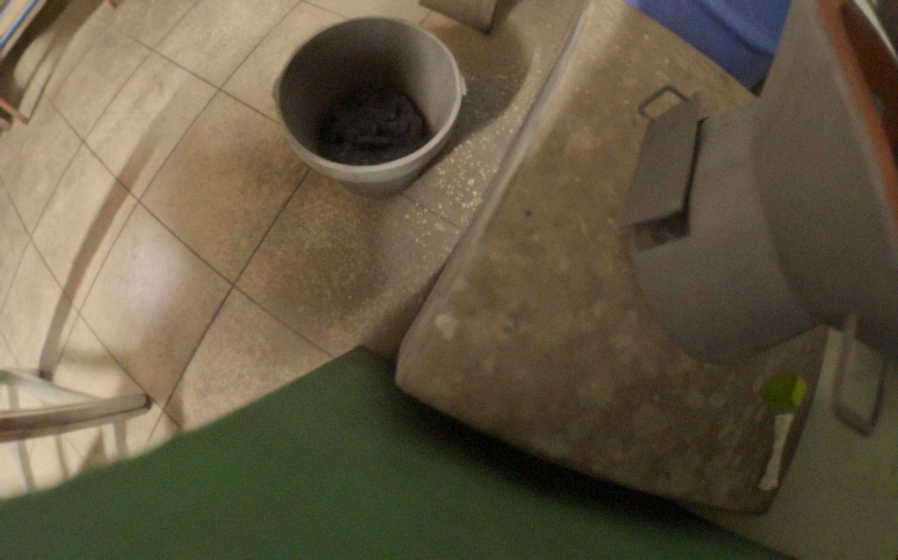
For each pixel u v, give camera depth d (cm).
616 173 31.0
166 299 65.6
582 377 25.3
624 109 33.3
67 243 68.0
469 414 24.5
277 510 8.8
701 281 21.3
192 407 58.6
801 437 20.8
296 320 65.7
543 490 24.8
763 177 16.1
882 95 11.7
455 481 19.8
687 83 35.0
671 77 35.1
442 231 72.0
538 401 24.7
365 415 25.3
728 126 21.2
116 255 67.9
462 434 35.0
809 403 22.0
